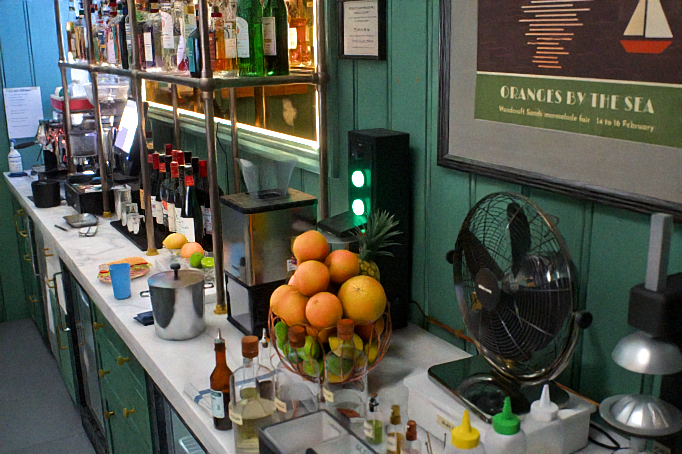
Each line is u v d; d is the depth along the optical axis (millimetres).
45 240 3412
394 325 1968
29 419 3417
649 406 1122
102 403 2756
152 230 2673
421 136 1871
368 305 1496
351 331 1429
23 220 4099
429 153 1857
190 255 2375
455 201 1793
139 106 2550
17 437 3261
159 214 2938
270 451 1297
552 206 1519
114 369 2466
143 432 2225
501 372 1449
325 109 2153
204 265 2263
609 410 1174
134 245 2819
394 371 1744
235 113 2739
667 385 1178
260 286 1882
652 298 1076
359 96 2096
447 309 1887
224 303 2123
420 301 1986
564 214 1494
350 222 1872
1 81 4291
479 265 1494
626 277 1381
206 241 2818
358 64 2075
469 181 1739
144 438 2222
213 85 1949
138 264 2434
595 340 1471
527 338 1332
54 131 3808
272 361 1808
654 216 1063
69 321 3160
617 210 1377
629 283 1377
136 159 3470
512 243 1394
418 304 1981
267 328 1923
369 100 2054
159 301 1907
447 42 1702
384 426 1501
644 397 1147
